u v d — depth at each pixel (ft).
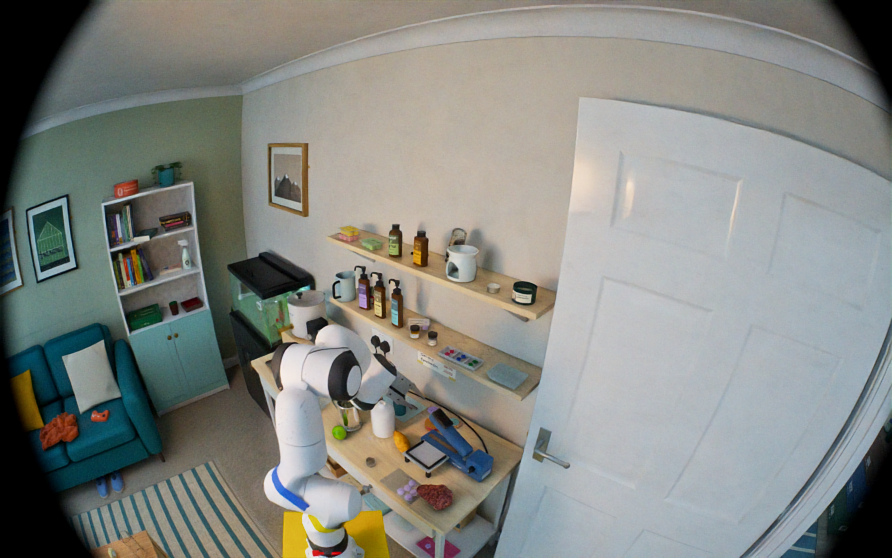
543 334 4.085
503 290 3.806
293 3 2.678
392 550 5.198
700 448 2.699
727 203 2.225
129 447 4.840
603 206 2.849
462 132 4.083
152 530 4.007
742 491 2.418
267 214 7.729
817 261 1.814
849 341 1.671
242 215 8.766
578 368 3.339
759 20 1.664
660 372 2.839
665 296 2.698
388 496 3.909
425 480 4.014
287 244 7.350
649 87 2.735
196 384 7.656
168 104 6.169
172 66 4.000
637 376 2.983
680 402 2.756
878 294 1.439
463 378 5.030
